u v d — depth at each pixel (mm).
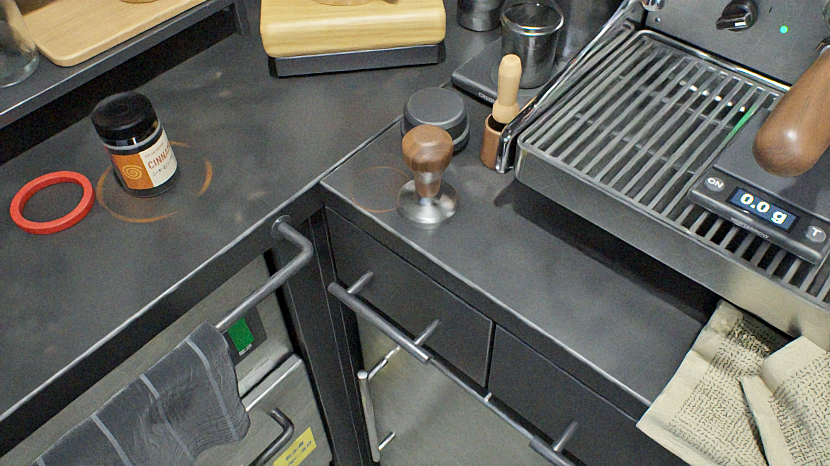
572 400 567
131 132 576
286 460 965
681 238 483
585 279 565
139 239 601
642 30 641
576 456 626
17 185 647
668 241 494
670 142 548
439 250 588
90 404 622
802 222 474
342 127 693
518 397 634
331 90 732
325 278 790
